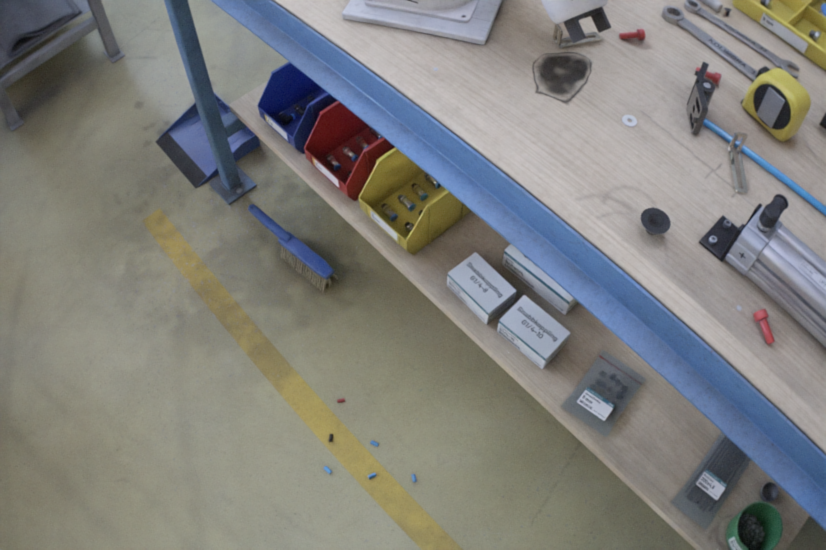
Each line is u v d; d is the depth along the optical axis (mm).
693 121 668
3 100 1855
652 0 811
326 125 1434
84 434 1416
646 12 796
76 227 1720
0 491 1331
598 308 623
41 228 1722
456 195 692
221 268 1645
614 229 620
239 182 1761
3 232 1719
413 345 1533
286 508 1340
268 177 1790
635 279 595
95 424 1430
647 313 599
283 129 1470
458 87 718
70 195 1779
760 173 657
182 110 1936
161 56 2076
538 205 638
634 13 794
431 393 1473
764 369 542
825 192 645
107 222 1726
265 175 1794
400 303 1589
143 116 1930
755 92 671
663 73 734
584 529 1306
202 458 1395
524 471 1377
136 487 1355
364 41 761
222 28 2137
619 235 616
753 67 747
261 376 1496
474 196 691
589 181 650
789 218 627
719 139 681
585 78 727
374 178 1354
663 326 590
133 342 1540
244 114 1583
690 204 635
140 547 1285
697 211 631
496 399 1463
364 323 1563
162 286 1620
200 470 1380
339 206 1434
